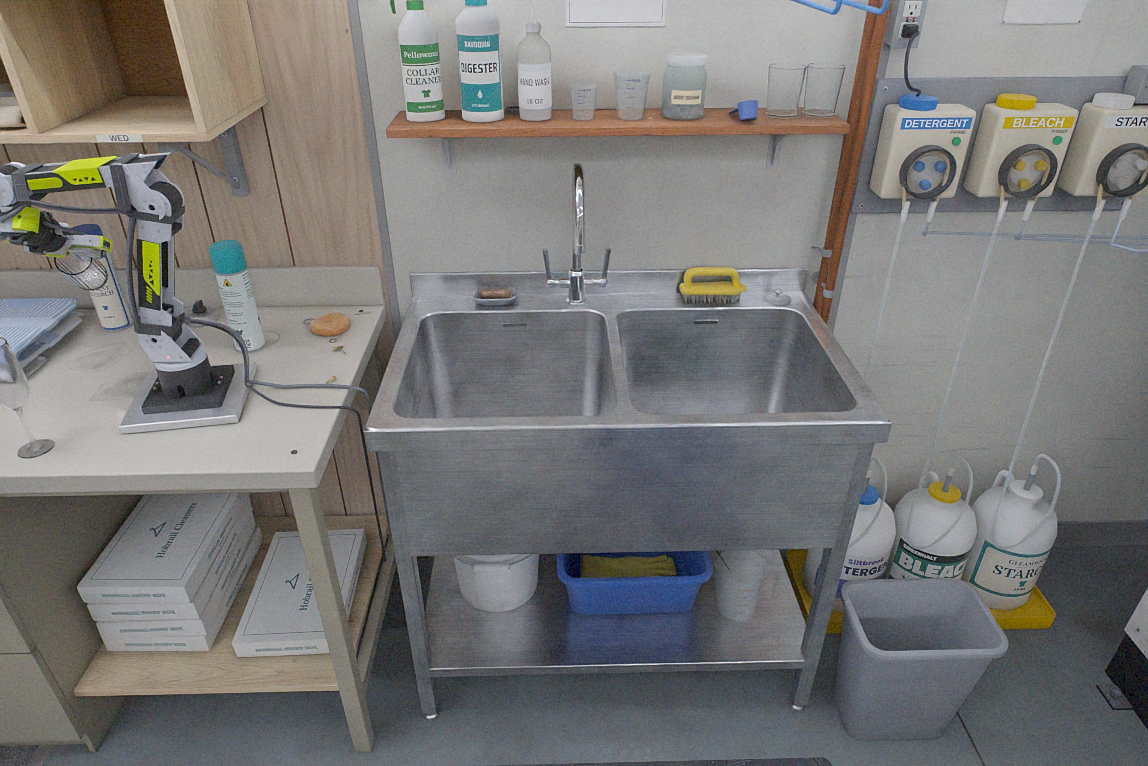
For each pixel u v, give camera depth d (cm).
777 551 210.3
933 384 207.5
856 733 182.3
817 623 172.6
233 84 146.5
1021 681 197.6
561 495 148.9
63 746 182.9
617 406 145.7
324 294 186.4
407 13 147.5
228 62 144.3
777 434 141.7
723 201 179.0
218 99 139.8
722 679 198.4
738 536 155.8
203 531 186.0
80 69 146.4
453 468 144.8
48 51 137.1
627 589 184.8
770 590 198.1
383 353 198.3
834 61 163.3
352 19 156.5
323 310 186.0
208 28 136.1
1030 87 165.4
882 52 162.3
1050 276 191.2
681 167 174.5
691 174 175.4
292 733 185.7
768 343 187.1
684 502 150.7
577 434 140.6
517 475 146.1
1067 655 204.5
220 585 187.4
